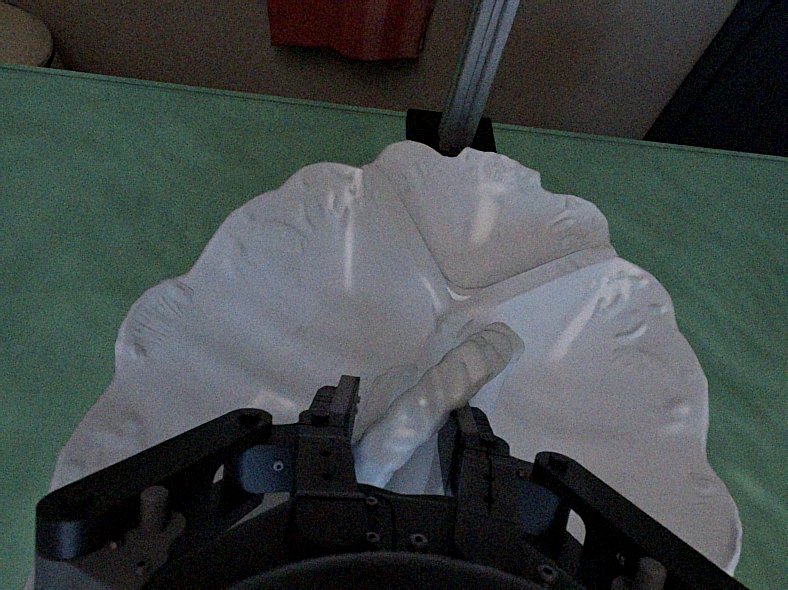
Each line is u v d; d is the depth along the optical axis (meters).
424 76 1.067
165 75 1.079
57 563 0.087
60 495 0.090
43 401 0.221
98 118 0.315
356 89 1.097
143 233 0.275
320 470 0.104
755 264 0.331
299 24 0.877
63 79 0.329
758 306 0.311
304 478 0.100
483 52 0.276
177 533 0.097
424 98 1.112
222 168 0.308
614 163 0.365
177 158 0.307
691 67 1.038
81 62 1.059
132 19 0.979
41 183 0.283
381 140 0.342
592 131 1.178
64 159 0.294
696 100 1.017
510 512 0.099
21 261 0.255
